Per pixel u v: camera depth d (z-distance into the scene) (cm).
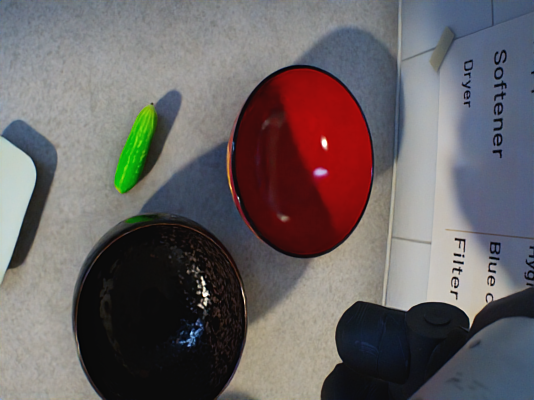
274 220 36.2
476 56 33.3
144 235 32.2
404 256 41.1
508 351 5.6
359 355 12.9
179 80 35.4
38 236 31.2
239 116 30.1
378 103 42.8
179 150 35.5
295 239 35.3
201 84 36.1
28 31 30.5
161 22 34.7
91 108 32.7
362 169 35.3
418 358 11.8
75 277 32.4
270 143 37.0
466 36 34.5
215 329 33.5
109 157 33.3
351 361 13.2
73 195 32.3
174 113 35.3
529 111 28.0
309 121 37.3
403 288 40.8
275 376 38.9
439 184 37.0
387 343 12.4
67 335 32.1
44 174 31.4
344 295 41.5
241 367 37.7
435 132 38.1
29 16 30.5
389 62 43.3
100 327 30.9
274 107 36.0
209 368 31.9
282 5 38.8
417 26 41.2
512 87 29.6
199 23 35.9
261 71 38.1
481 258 31.6
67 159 32.1
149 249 32.9
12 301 30.4
